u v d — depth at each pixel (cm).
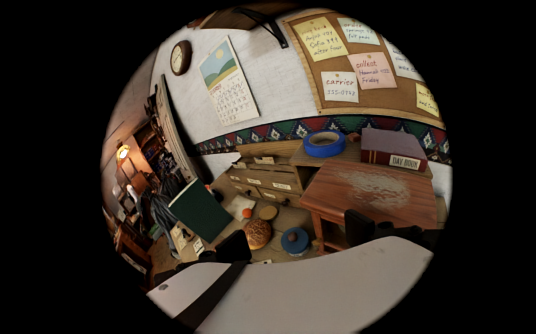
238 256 8.4
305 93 32.2
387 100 19.2
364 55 14.2
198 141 91.0
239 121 52.4
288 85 32.7
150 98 75.6
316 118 36.4
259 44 24.3
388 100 19.0
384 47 8.3
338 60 19.4
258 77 34.6
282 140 47.9
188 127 84.9
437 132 11.0
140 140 168.2
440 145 11.6
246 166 58.3
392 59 9.5
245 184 55.9
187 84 50.3
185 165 100.7
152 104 82.2
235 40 24.4
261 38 22.2
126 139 130.1
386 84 16.2
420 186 8.8
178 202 34.7
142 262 91.4
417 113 14.2
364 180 14.2
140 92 65.3
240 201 61.2
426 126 14.0
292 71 28.6
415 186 9.3
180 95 60.8
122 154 106.0
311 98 32.5
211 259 5.8
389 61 10.7
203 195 41.9
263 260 35.0
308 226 39.7
